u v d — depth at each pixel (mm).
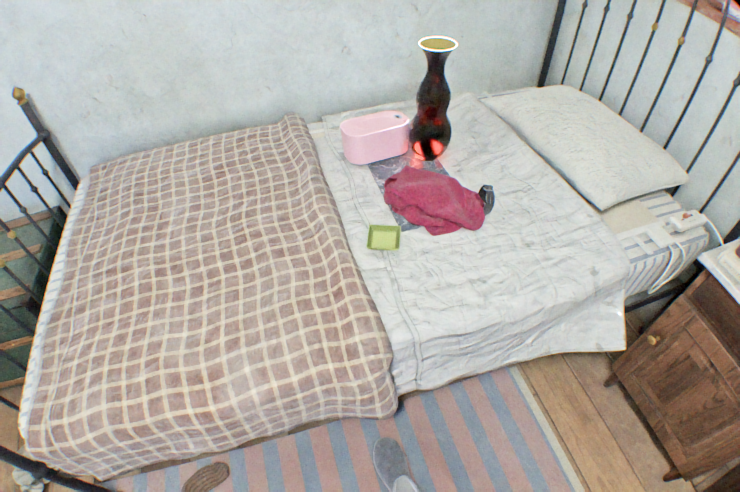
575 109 1194
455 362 997
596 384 1313
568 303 932
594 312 1018
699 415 884
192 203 1151
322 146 1332
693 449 920
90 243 1068
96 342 848
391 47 1431
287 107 1494
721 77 928
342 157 1283
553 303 916
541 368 1366
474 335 906
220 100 1393
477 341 936
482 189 1075
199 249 1026
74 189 1372
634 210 1076
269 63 1349
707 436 867
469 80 1632
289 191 1164
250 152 1311
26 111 1110
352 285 880
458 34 1461
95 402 750
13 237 953
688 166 1090
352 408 874
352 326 830
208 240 1047
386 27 1370
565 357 1388
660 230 1003
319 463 1189
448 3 1360
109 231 1093
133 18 1104
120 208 1154
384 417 906
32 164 1322
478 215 1034
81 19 1050
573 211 1018
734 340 772
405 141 1238
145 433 750
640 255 987
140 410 748
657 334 984
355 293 867
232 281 951
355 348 815
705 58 924
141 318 888
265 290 929
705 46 942
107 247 1049
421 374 996
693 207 1142
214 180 1219
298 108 1510
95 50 1131
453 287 922
